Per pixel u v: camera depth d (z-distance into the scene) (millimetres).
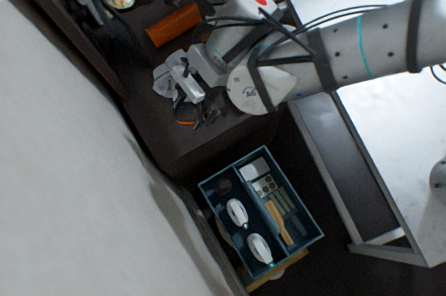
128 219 512
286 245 1347
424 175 1082
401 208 1061
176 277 590
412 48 510
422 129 1114
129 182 661
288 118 1943
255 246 1114
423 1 504
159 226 692
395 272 1761
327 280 1755
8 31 490
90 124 633
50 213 299
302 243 1314
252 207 1379
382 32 526
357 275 1759
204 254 1106
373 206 1833
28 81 446
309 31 606
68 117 523
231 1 711
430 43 501
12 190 264
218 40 750
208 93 852
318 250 1787
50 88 523
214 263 1228
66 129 479
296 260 1649
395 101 1135
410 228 1048
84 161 472
